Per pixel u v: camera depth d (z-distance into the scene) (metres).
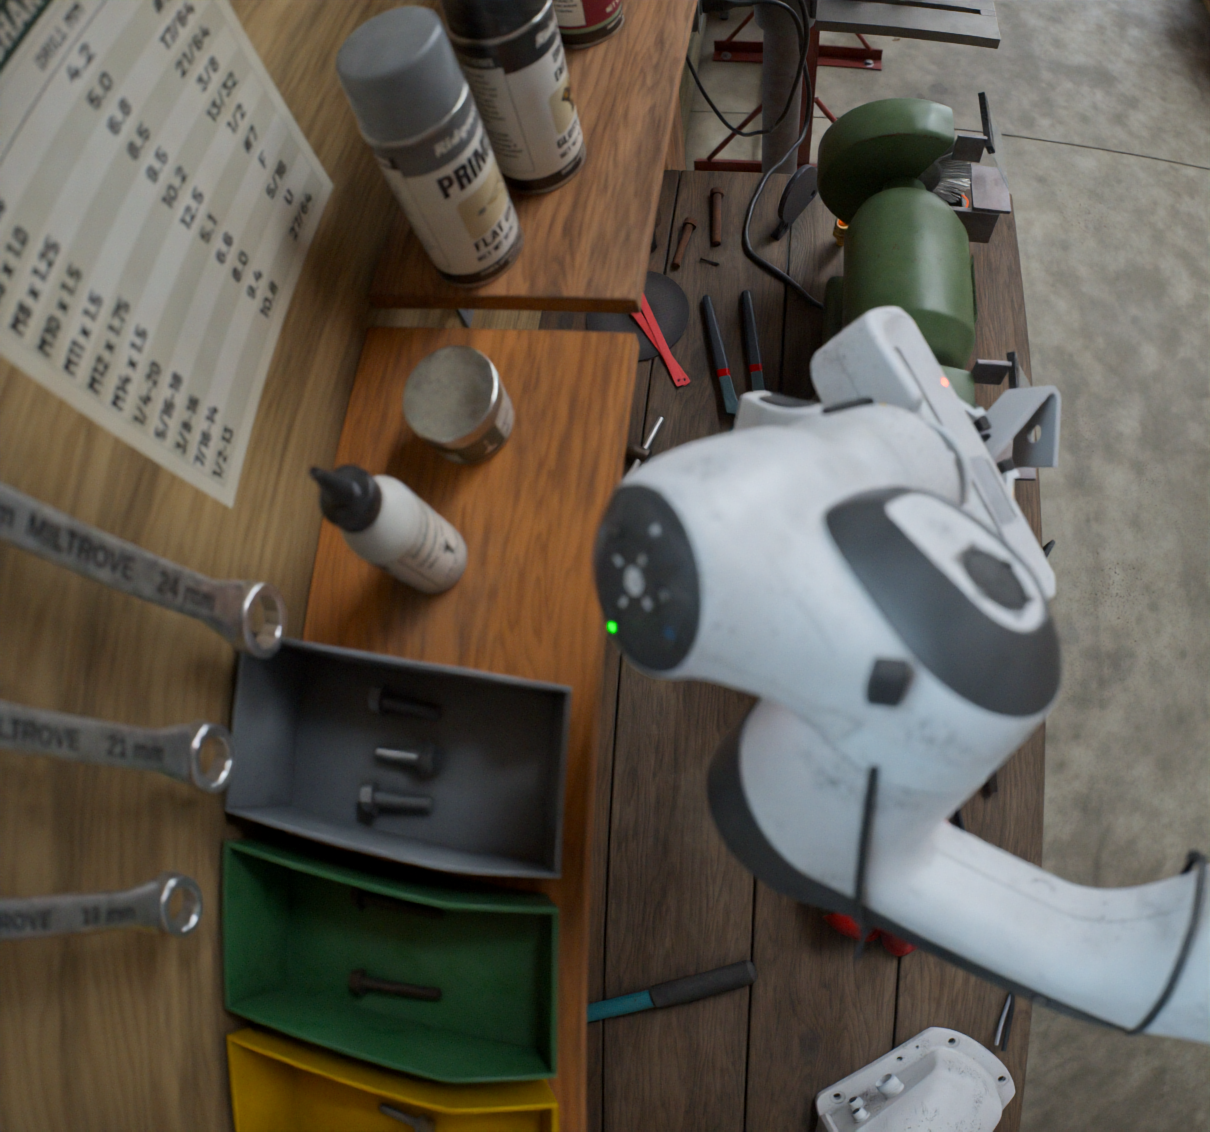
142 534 0.290
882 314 0.472
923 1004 0.688
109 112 0.236
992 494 0.468
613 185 0.556
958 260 0.766
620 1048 0.656
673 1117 0.625
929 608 0.267
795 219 1.030
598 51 0.611
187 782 0.278
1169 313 2.072
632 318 0.970
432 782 0.411
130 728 0.241
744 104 2.282
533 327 0.935
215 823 0.323
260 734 0.372
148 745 0.250
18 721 0.178
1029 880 0.324
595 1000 0.676
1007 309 0.996
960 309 0.743
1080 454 1.904
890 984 0.697
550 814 0.397
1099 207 2.197
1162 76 2.455
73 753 0.204
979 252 1.027
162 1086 0.215
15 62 0.175
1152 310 2.072
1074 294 2.076
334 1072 0.281
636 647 0.287
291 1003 0.320
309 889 0.376
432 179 0.416
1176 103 2.405
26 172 0.195
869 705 0.255
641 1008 0.660
